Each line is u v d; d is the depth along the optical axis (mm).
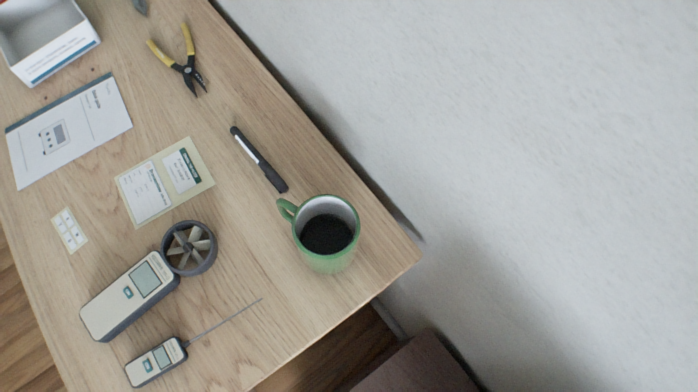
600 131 219
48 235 545
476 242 439
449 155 383
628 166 215
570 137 242
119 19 720
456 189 409
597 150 229
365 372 992
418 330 963
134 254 539
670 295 235
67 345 485
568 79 218
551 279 351
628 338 297
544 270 353
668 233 213
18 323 1189
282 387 1154
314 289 528
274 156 605
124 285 494
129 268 504
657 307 251
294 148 611
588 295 315
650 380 298
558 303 363
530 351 478
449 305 648
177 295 519
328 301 522
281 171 595
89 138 610
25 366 1136
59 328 494
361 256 547
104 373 474
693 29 144
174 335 498
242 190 582
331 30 433
